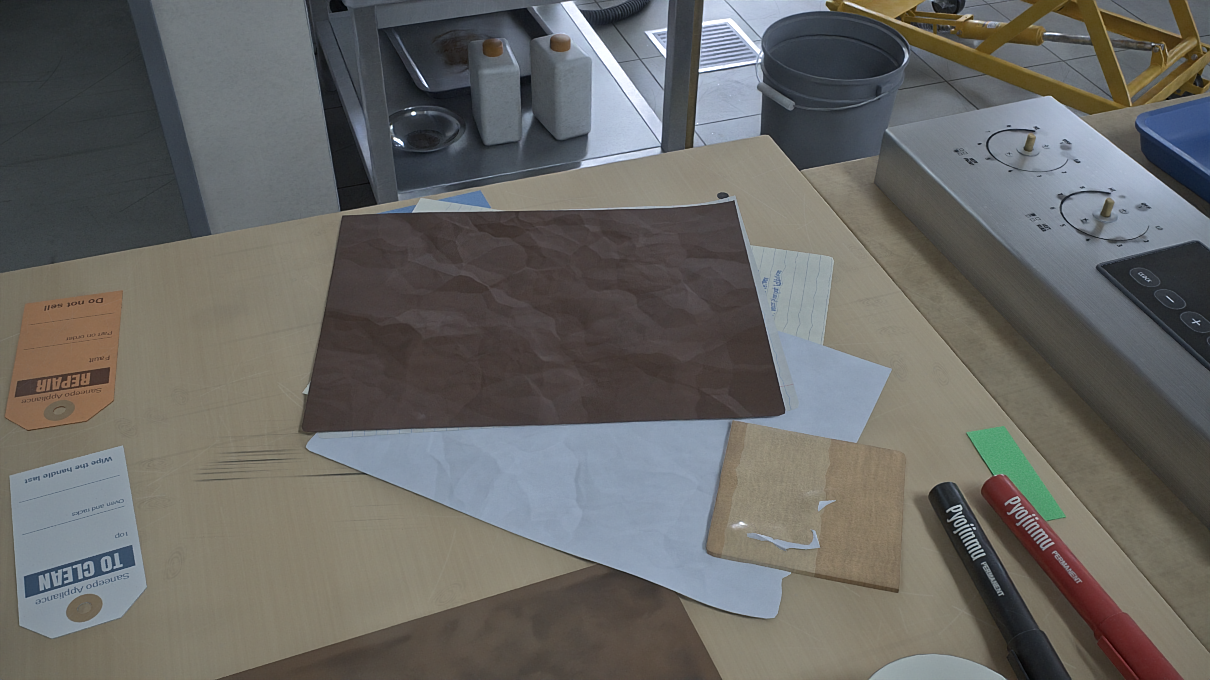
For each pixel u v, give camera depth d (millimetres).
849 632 575
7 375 707
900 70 2246
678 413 682
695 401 690
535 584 591
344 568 601
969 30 2802
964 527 604
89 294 765
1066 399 757
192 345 728
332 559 605
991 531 623
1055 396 759
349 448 662
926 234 887
